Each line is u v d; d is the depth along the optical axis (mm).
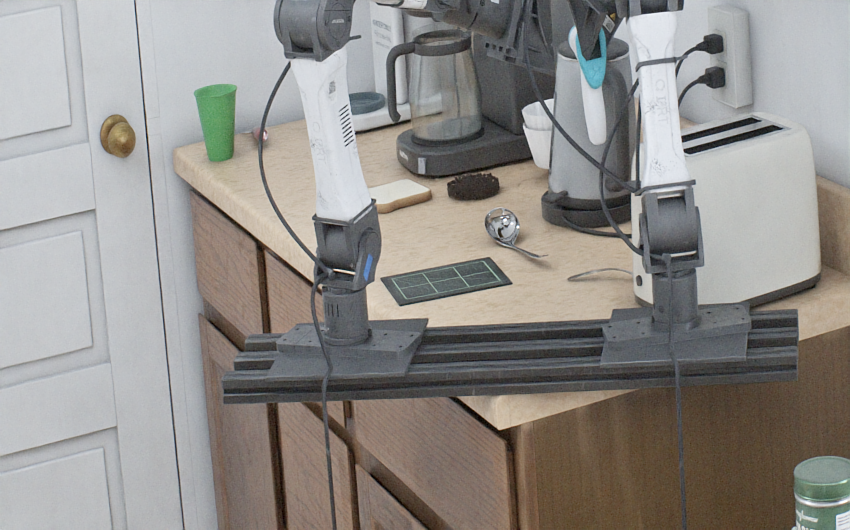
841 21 3332
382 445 3547
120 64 4373
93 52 4347
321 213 3146
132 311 4439
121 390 4447
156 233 4443
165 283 4460
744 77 3589
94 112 4361
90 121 4360
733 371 3018
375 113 4380
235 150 4355
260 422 4142
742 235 3243
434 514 3433
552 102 4024
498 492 3136
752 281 3259
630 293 3392
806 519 2702
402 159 4112
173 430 4504
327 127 3093
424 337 3213
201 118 4284
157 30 4395
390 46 4416
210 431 4467
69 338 4396
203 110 4271
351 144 3128
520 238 3688
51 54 4318
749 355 3010
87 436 4439
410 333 3167
